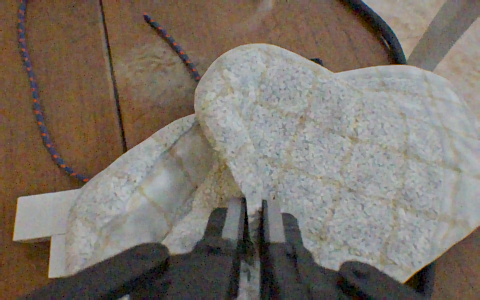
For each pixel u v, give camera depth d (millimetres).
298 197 146
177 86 209
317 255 139
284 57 157
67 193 176
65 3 242
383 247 136
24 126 207
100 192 152
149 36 225
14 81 220
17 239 169
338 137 152
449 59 1179
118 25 230
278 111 156
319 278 86
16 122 208
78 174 189
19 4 244
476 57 1173
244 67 148
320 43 212
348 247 137
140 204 153
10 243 181
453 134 164
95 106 208
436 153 153
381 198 143
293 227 123
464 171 151
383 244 136
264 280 108
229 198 148
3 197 191
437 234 140
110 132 201
